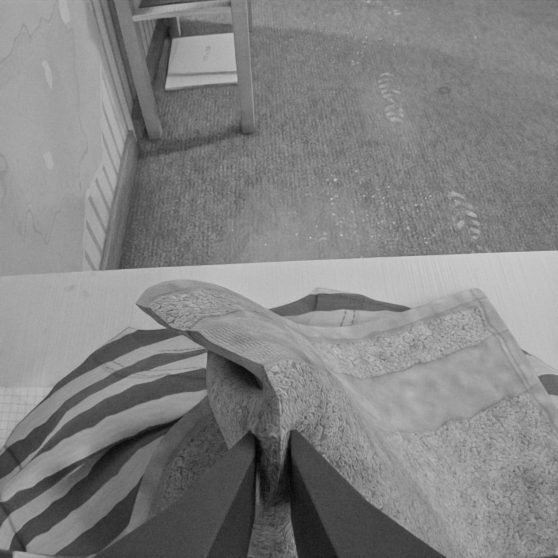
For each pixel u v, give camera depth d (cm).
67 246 95.3
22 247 75.9
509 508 19.9
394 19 192.5
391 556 6.7
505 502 20.1
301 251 127.8
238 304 16.4
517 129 154.0
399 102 160.4
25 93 75.3
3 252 69.5
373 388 22.9
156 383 22.5
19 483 19.6
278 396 10.9
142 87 134.9
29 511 20.5
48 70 83.9
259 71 170.8
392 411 22.1
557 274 28.4
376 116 156.3
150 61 163.7
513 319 26.8
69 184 96.7
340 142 149.5
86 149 106.5
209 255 127.6
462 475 21.0
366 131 152.3
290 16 193.3
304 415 12.1
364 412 20.0
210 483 9.0
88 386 24.1
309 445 11.0
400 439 20.5
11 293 28.3
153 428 21.3
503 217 133.2
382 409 21.9
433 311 26.5
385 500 13.3
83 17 99.9
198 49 176.0
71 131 97.3
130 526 17.4
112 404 21.6
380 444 17.1
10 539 19.7
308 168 143.6
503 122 155.8
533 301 27.4
